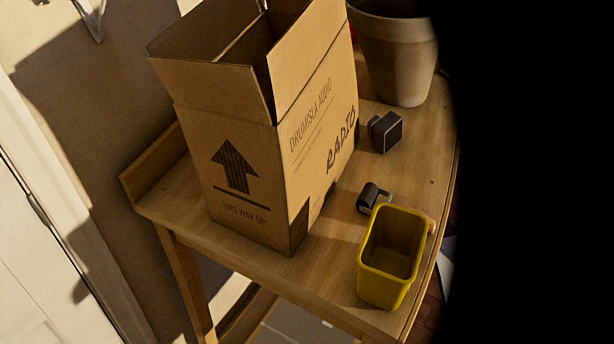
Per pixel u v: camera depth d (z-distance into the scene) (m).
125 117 0.767
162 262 0.936
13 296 0.772
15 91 0.639
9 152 0.674
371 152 0.501
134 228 0.858
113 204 0.813
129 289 0.883
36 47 0.652
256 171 0.461
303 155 0.428
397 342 0.293
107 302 0.874
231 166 0.504
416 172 0.405
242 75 0.366
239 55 0.570
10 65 0.642
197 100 0.477
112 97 0.741
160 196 0.764
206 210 0.669
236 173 0.503
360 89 0.605
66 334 0.864
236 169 0.498
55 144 0.717
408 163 0.427
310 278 0.449
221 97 0.429
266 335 0.967
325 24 0.388
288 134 0.397
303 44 0.368
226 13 0.545
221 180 0.547
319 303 0.426
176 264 0.854
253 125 0.416
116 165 0.788
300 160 0.427
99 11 0.633
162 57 0.465
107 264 0.828
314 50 0.386
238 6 0.552
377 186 0.455
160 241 0.910
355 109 0.500
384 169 0.461
